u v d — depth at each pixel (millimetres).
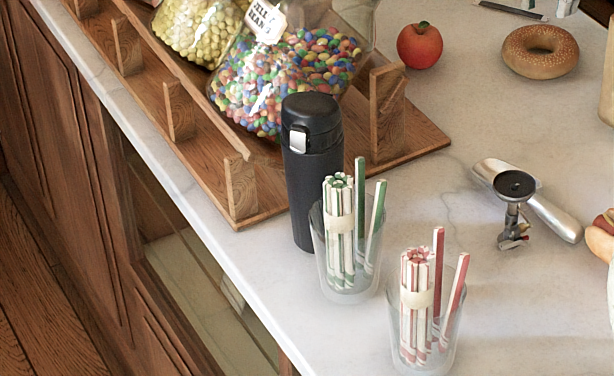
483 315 1279
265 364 1811
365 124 1509
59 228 2518
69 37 1702
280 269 1342
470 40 1660
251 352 1830
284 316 1289
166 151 1502
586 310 1278
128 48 1580
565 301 1289
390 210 1407
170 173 1471
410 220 1393
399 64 1376
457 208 1406
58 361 2438
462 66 1615
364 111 1529
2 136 2792
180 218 2025
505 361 1230
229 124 1369
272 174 1444
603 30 1670
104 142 1817
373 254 1287
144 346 2137
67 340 2481
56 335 2492
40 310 2547
